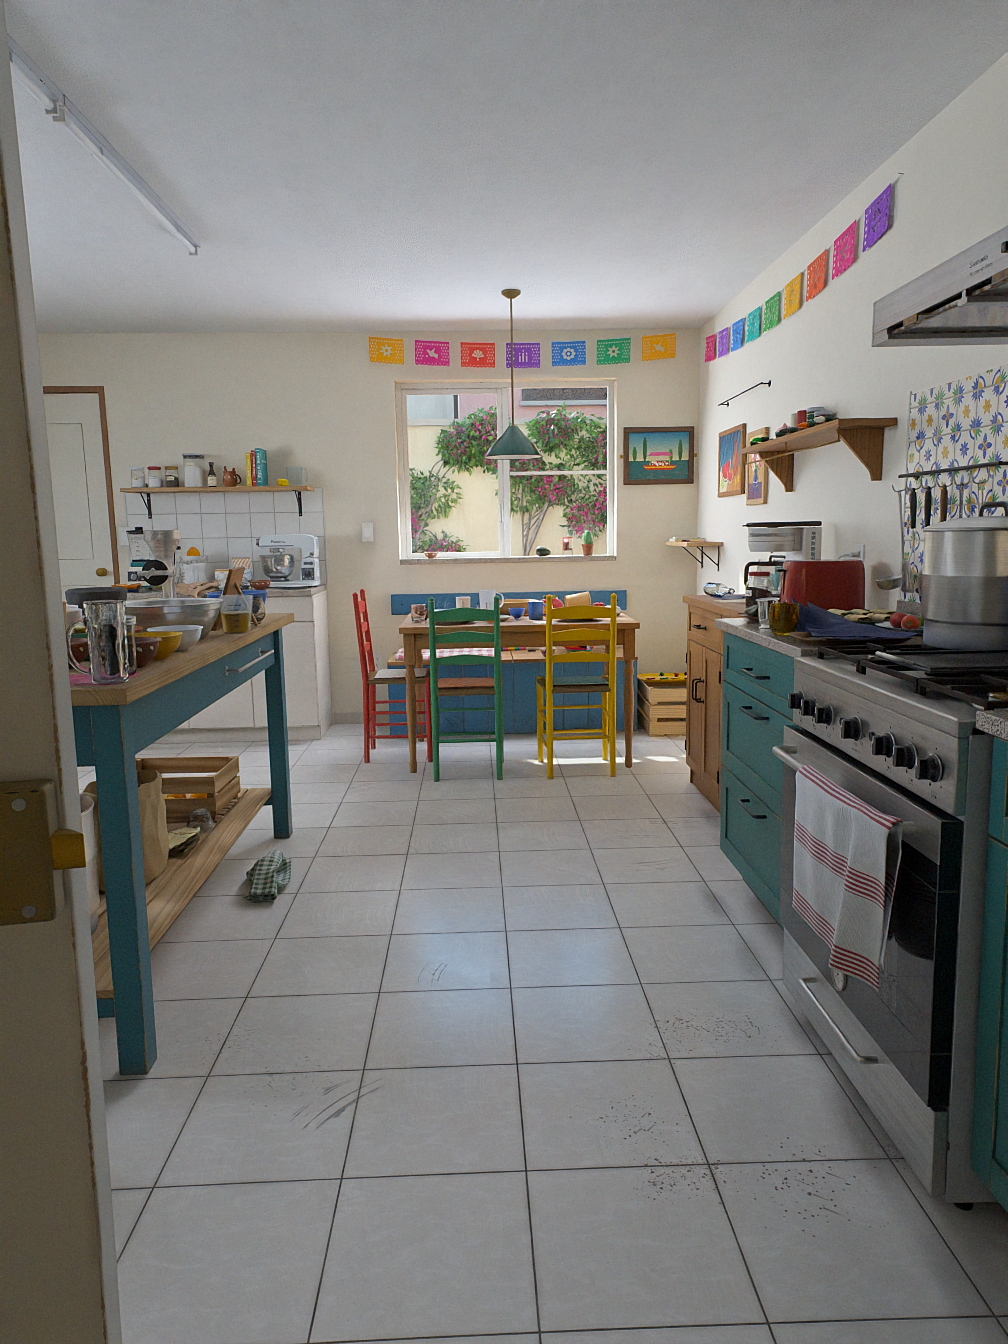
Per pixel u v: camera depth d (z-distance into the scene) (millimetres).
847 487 3462
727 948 2648
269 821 3895
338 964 2590
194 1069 2098
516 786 4360
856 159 3088
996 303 1754
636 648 5866
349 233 3733
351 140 2861
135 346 5494
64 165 3032
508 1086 2010
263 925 2858
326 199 3354
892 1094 1741
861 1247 1555
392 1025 2265
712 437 5365
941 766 1537
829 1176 1722
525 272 4329
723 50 2371
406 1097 1977
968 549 2002
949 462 2721
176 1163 1788
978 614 2006
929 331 2055
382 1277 1507
